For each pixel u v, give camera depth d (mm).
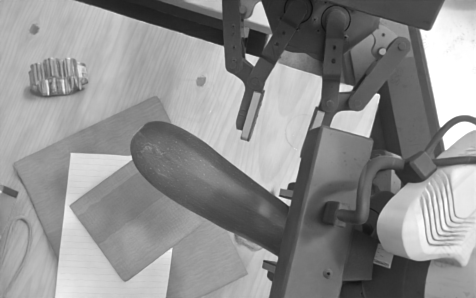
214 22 1235
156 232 737
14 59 792
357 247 293
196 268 725
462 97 1009
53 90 774
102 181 750
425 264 277
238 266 731
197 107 787
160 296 699
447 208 249
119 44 804
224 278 722
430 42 1030
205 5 800
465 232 260
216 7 800
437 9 295
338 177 286
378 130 1502
